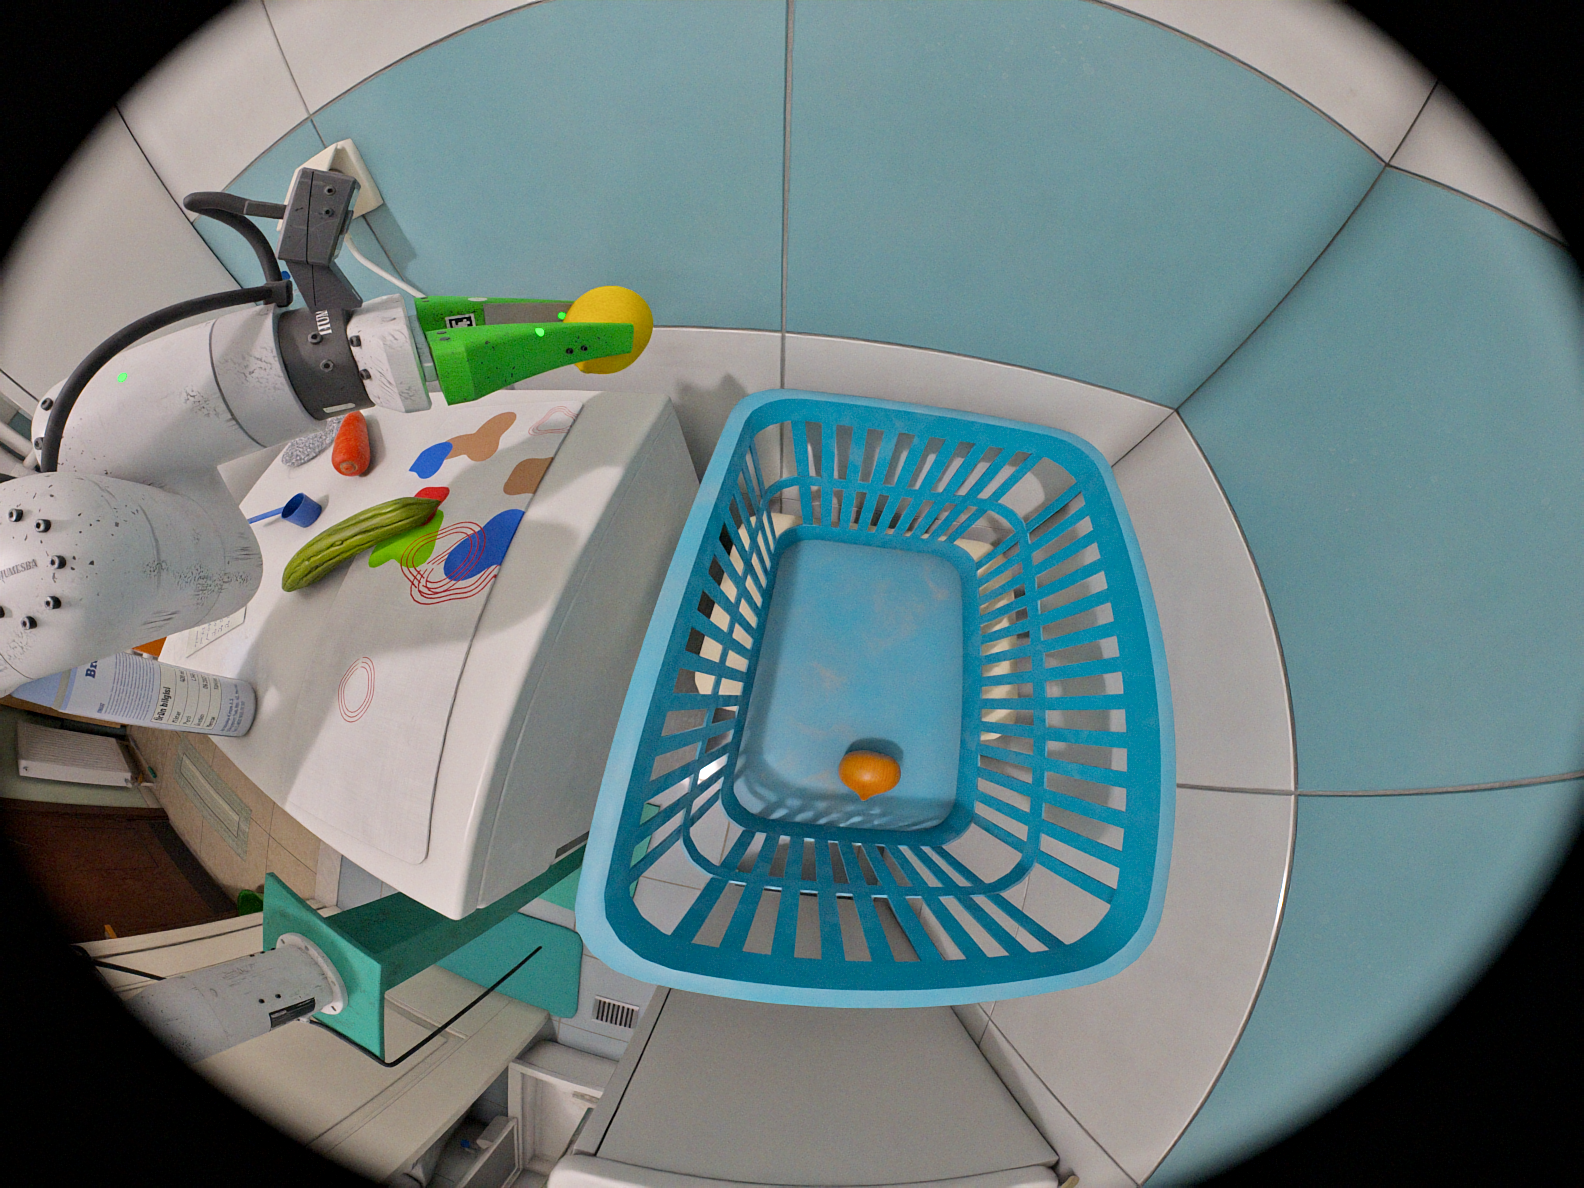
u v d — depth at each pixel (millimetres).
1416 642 75
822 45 91
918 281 241
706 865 244
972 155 145
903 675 444
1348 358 110
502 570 246
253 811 601
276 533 260
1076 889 248
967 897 220
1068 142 118
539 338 147
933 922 445
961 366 308
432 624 221
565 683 260
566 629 254
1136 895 143
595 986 546
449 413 338
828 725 414
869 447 437
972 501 425
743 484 556
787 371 349
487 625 226
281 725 171
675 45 91
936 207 184
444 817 162
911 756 396
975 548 543
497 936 585
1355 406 113
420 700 195
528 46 75
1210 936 106
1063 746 364
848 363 329
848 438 428
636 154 164
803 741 405
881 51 91
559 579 245
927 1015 265
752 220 212
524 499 275
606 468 294
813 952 433
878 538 517
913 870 269
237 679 171
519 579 243
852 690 435
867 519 485
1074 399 311
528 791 217
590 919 138
